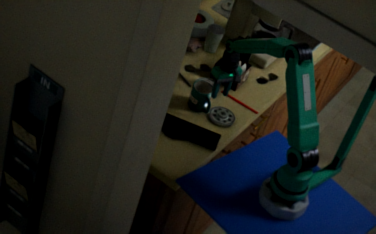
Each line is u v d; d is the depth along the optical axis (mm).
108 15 1657
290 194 2506
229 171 2667
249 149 2795
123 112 1712
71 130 1849
